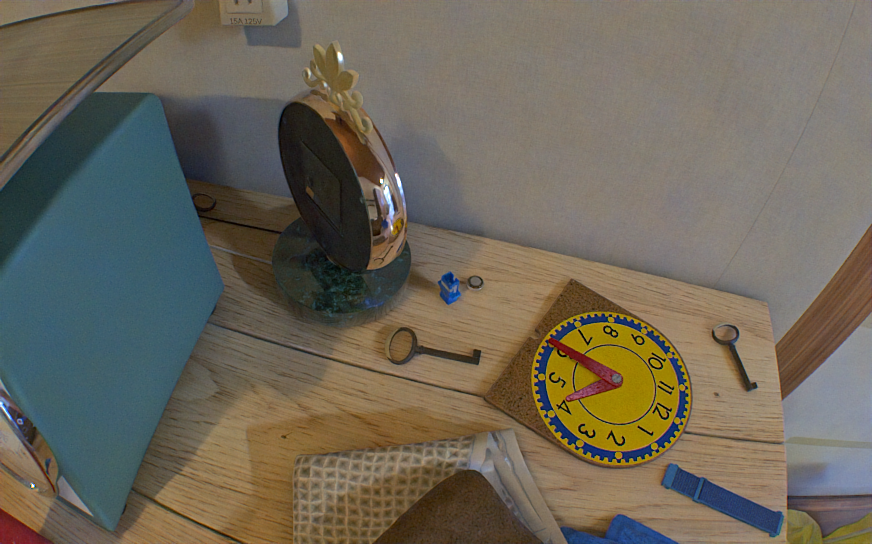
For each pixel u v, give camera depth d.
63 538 0.274
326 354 0.409
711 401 0.384
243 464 0.342
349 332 0.424
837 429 0.690
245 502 0.322
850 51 0.256
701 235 0.438
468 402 0.386
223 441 0.352
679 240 0.451
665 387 0.390
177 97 0.472
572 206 0.459
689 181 0.400
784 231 0.401
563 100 0.382
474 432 0.370
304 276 0.425
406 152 0.462
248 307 0.435
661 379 0.395
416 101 0.418
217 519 0.311
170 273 0.337
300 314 0.420
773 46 0.285
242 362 0.399
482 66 0.378
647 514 0.322
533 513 0.311
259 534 0.307
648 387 0.390
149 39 0.222
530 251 0.491
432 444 0.328
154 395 0.331
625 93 0.360
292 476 0.322
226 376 0.389
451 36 0.365
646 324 0.432
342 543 0.290
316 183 0.372
